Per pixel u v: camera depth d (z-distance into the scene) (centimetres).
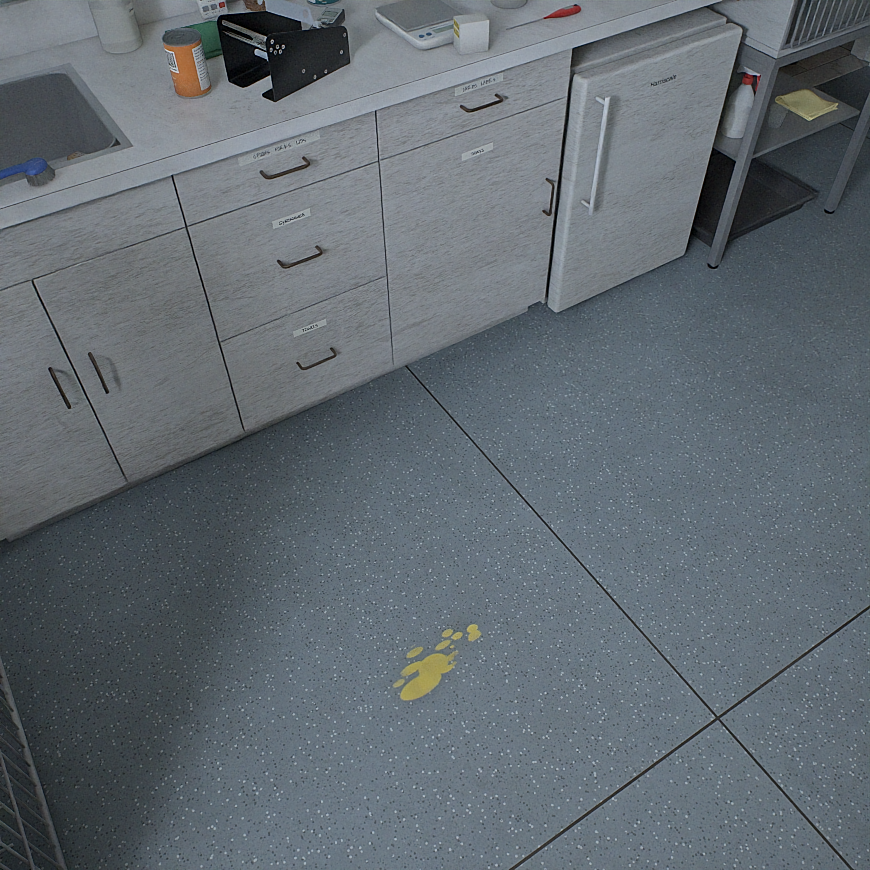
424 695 179.0
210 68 177.4
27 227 150.5
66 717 176.5
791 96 271.0
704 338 252.6
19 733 168.5
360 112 171.0
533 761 169.5
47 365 171.0
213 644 187.3
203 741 172.8
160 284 173.4
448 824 161.7
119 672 183.1
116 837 160.7
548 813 162.9
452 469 219.9
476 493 214.6
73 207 152.8
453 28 184.4
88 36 187.6
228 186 167.5
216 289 182.0
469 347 250.9
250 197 171.9
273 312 195.1
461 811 163.3
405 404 235.6
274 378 209.1
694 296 265.7
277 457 223.2
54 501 195.4
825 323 256.6
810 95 272.1
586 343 251.6
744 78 246.5
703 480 216.8
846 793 164.9
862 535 205.1
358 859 157.7
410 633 188.7
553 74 195.4
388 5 191.4
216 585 197.4
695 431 228.0
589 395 237.3
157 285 173.2
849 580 196.7
